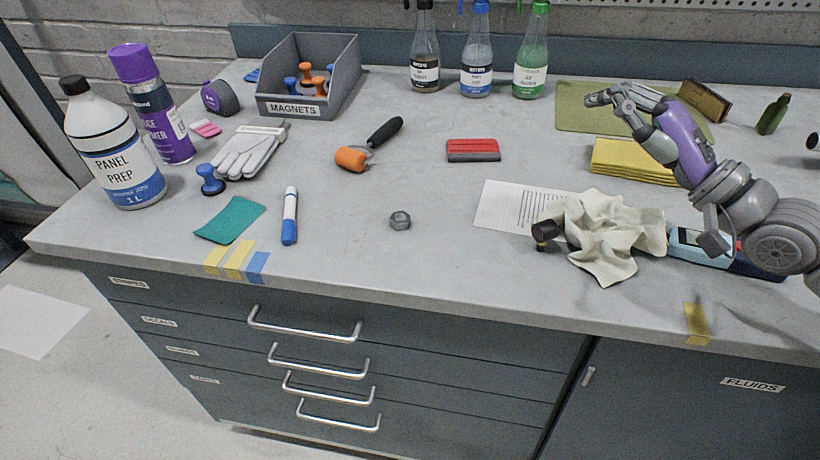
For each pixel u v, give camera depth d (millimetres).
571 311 565
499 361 693
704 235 429
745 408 642
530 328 615
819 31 917
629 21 975
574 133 873
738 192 455
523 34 1029
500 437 901
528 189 748
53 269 1868
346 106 985
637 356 606
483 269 621
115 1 1188
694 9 934
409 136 885
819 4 872
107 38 1275
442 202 731
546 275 610
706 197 467
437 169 800
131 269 722
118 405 1419
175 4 1160
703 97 898
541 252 642
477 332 649
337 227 695
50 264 1890
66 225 719
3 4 1265
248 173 778
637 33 988
